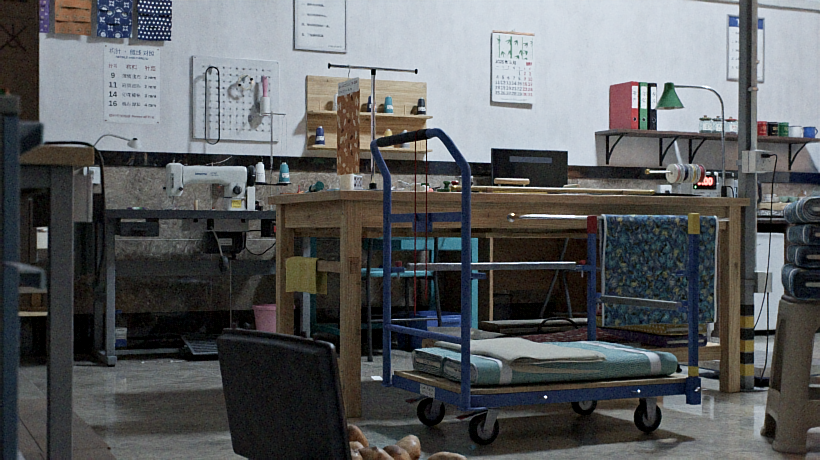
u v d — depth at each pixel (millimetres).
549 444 3563
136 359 5894
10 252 1265
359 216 4074
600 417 4090
